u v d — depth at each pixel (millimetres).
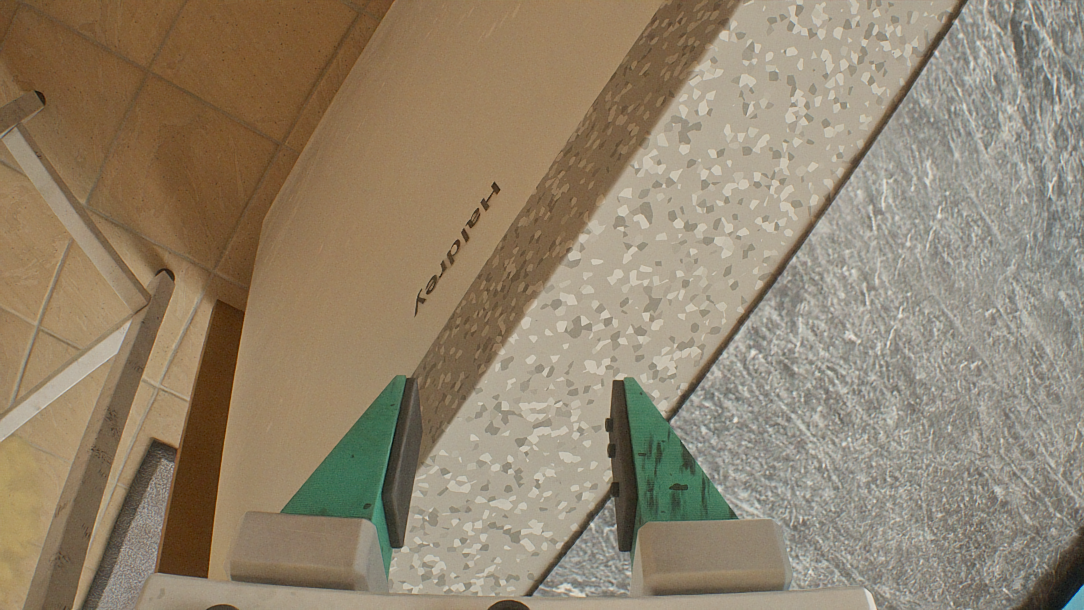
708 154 175
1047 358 236
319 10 947
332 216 566
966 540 266
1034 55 184
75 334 1029
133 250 1007
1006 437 246
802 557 240
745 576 101
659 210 177
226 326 1019
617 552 217
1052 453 260
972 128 189
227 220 1028
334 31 963
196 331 1080
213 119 967
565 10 333
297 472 355
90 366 921
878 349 211
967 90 183
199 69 935
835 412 216
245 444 481
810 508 231
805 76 172
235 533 105
